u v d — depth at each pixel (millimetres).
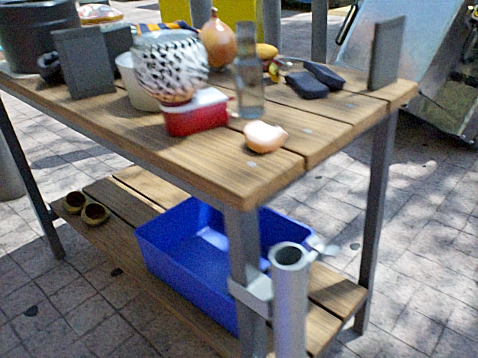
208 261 990
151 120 576
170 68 451
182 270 821
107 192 1278
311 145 492
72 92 651
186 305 878
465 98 1684
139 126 559
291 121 556
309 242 508
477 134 1733
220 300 764
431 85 1612
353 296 885
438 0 1578
